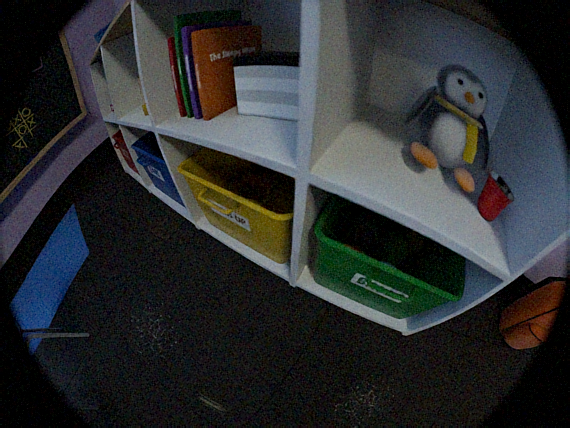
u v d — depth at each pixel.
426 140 0.247
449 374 0.303
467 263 0.288
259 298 0.557
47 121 0.411
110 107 0.627
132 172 0.869
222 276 0.598
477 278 0.226
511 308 0.299
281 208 0.691
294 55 0.246
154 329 0.458
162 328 0.465
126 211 0.766
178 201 0.689
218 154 0.585
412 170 0.258
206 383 0.372
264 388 0.379
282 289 0.576
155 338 0.438
